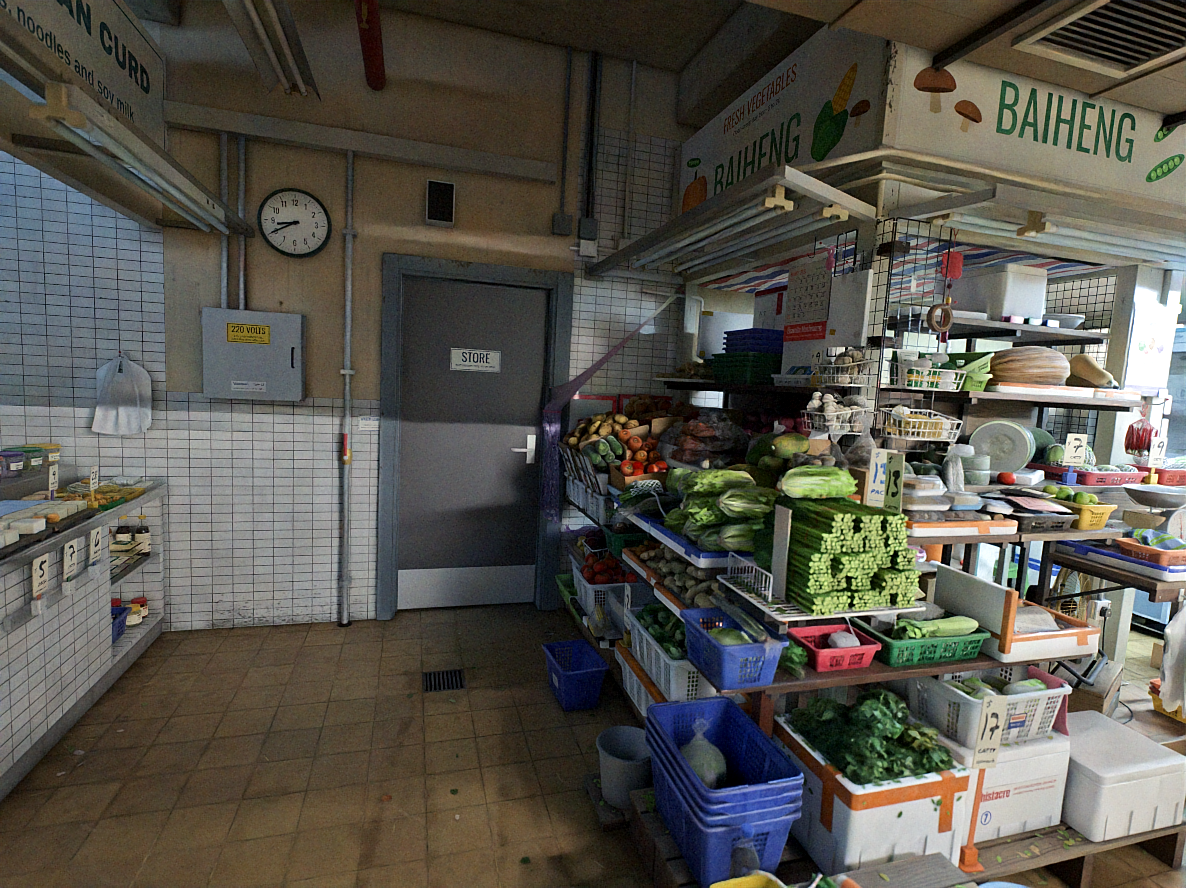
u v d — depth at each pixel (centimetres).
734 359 301.5
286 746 236.0
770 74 281.1
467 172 346.8
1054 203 198.0
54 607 224.0
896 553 169.4
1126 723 259.1
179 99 303.3
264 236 317.2
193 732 241.6
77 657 240.5
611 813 202.9
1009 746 186.1
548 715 267.8
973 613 202.8
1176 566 210.5
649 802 193.9
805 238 267.0
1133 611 407.3
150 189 202.1
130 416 305.7
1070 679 253.4
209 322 307.7
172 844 185.6
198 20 301.9
